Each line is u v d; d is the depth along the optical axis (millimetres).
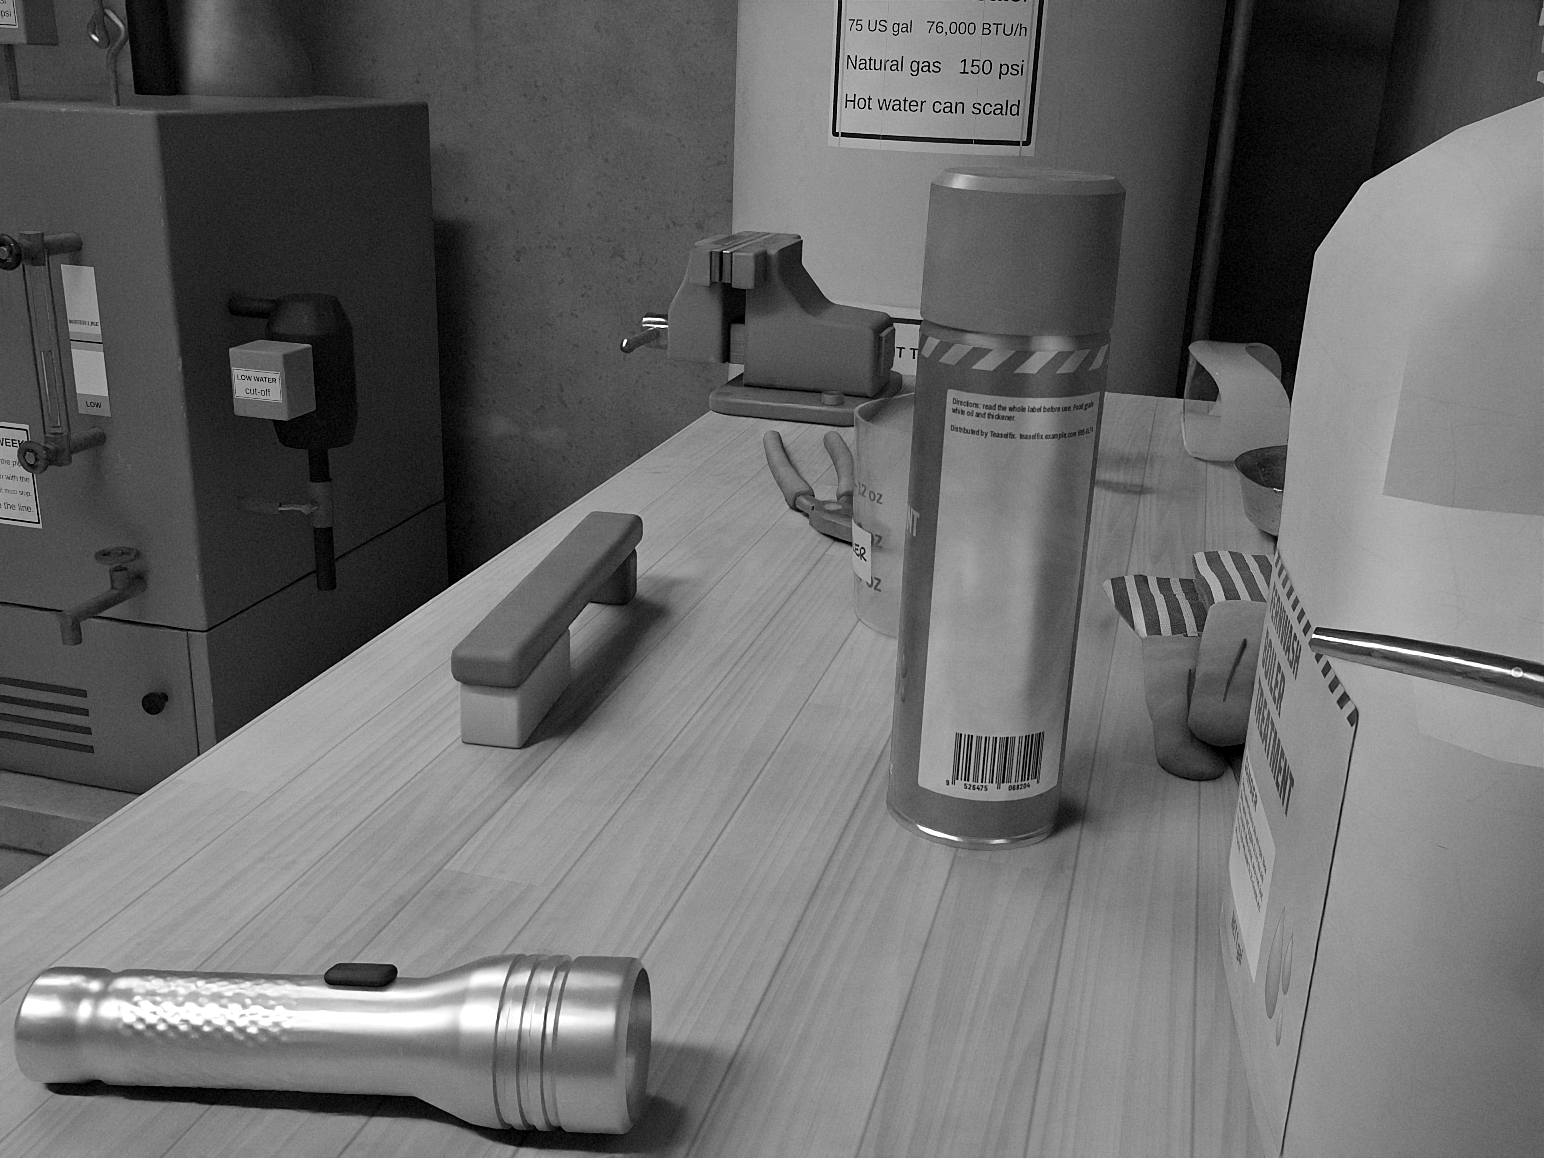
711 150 2637
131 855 521
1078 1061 431
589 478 2899
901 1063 427
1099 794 589
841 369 1186
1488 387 329
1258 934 406
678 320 1213
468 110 2736
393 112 2431
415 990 394
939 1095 415
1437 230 335
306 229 2233
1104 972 474
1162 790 594
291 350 1964
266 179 2124
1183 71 1891
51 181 1955
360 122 2340
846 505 907
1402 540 335
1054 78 1804
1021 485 499
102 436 2051
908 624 538
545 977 386
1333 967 337
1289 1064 360
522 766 594
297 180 2197
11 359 2058
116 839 531
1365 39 2311
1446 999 308
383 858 524
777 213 1983
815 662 706
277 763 590
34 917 483
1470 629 311
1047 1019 450
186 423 2019
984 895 515
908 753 549
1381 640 242
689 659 704
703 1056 427
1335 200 2391
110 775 2243
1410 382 337
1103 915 505
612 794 574
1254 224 2434
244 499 2123
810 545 874
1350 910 329
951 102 1813
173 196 1937
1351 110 2346
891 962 475
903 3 1794
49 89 2360
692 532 889
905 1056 431
